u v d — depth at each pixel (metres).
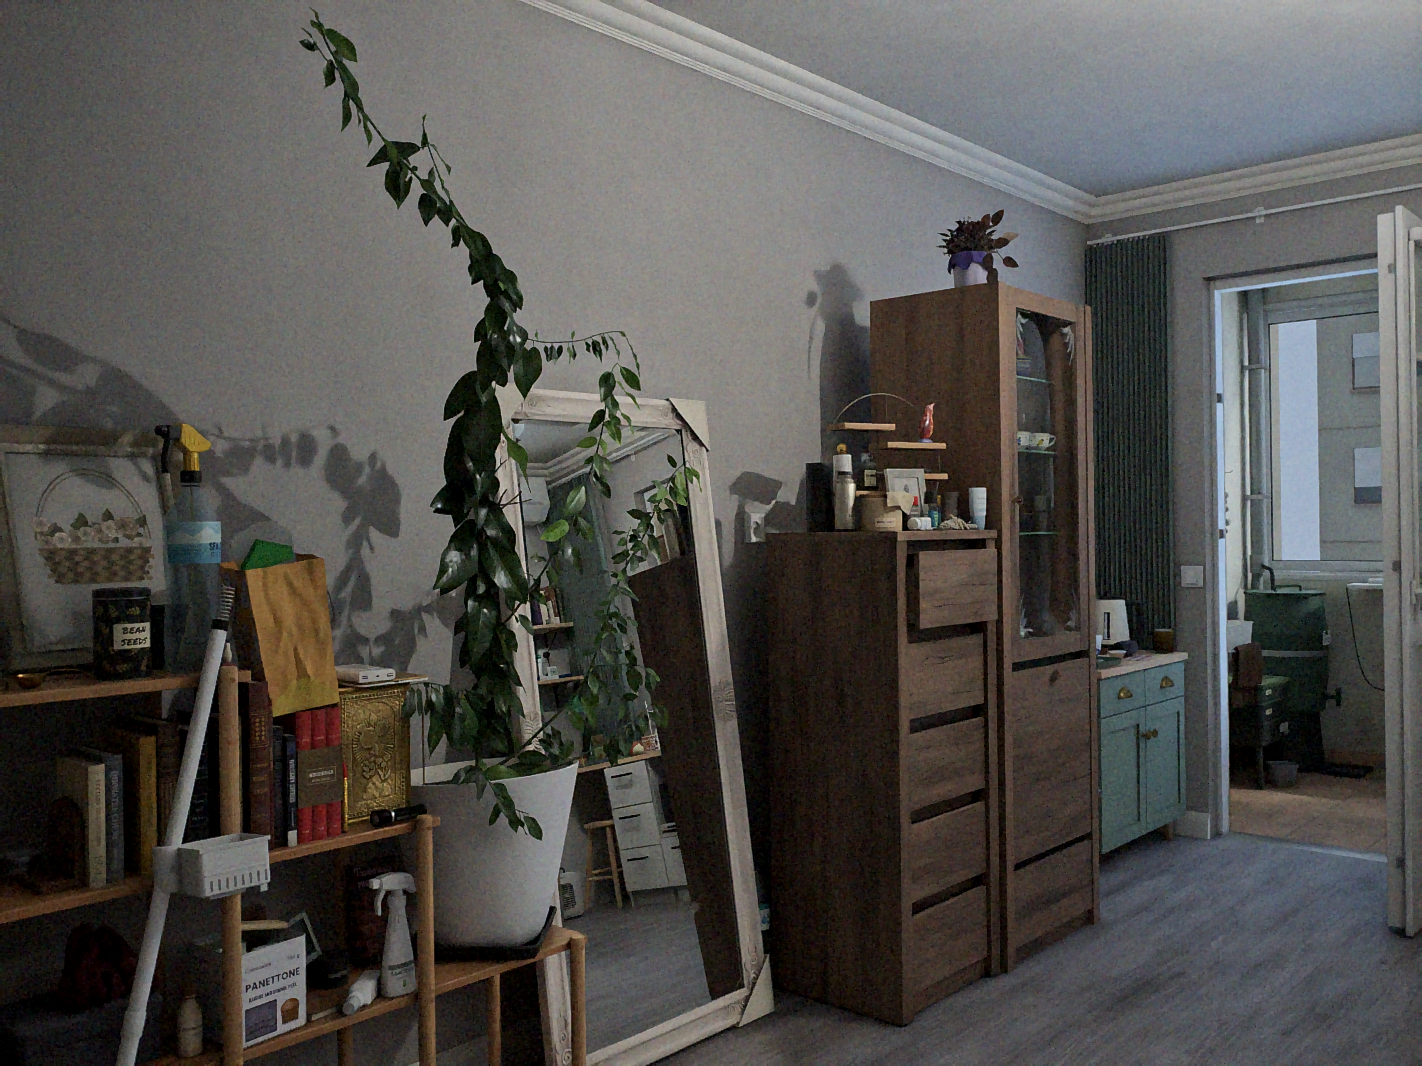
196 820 1.979
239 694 2.071
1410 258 3.743
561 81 3.062
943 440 3.602
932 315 3.623
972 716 3.487
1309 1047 2.957
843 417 3.929
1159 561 5.017
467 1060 2.799
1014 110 4.041
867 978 3.180
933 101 3.945
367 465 2.641
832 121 3.893
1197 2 3.216
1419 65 3.680
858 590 3.190
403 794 2.328
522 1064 2.916
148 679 1.928
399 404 2.703
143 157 2.294
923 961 3.203
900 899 3.110
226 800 1.977
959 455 3.566
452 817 2.377
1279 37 3.455
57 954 2.166
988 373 3.501
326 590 2.143
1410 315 3.745
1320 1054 2.917
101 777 1.875
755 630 3.594
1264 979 3.402
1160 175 4.819
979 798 3.500
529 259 2.980
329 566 2.571
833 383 3.891
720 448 3.489
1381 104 4.023
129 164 2.275
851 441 3.960
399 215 2.708
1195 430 4.953
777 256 3.689
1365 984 3.353
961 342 3.559
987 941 3.450
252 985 2.037
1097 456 5.207
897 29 3.368
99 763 1.888
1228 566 6.462
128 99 2.275
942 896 3.358
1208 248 4.912
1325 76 3.763
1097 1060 2.904
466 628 2.503
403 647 2.703
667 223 3.338
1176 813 4.834
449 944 2.448
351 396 2.614
